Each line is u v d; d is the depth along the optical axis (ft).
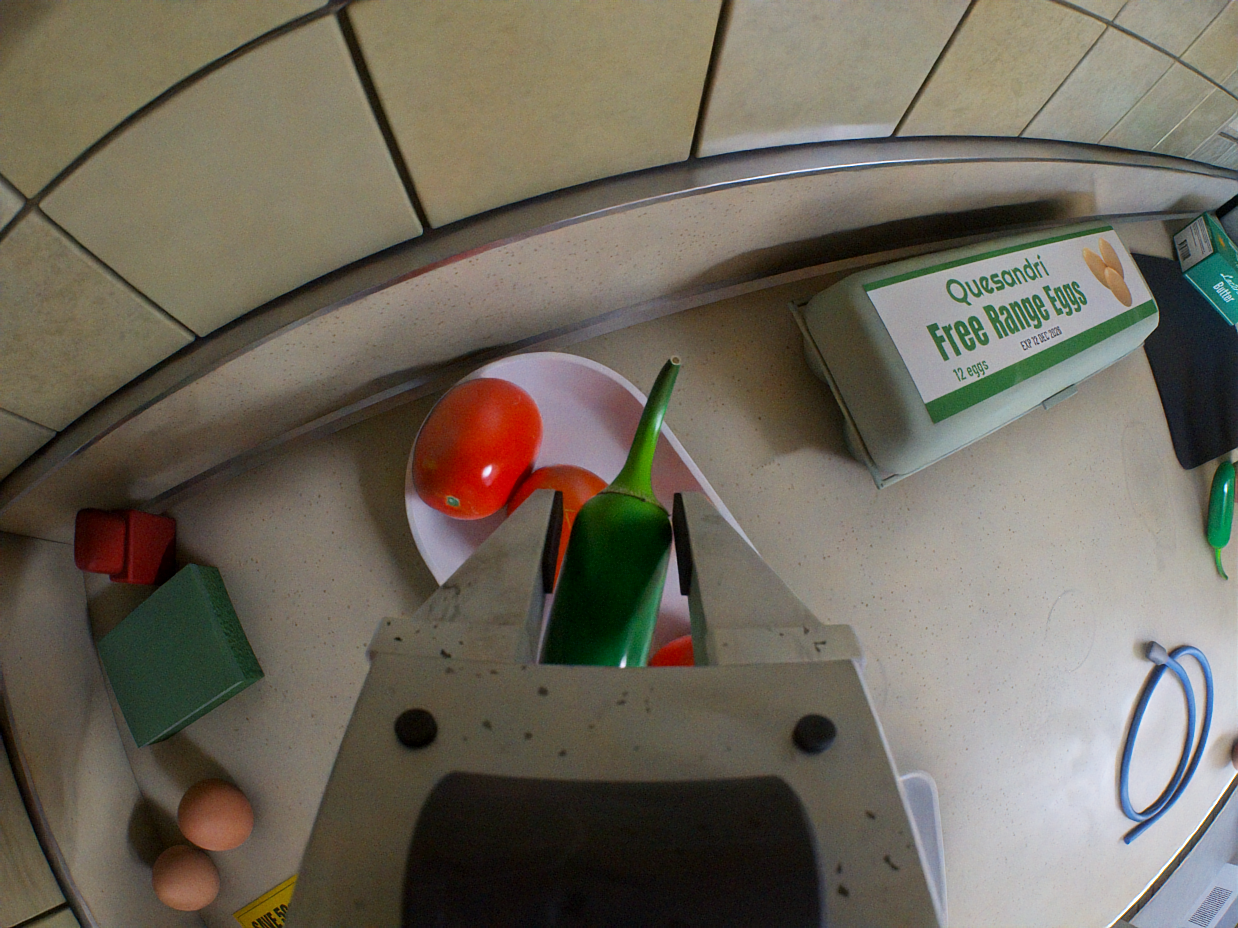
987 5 0.427
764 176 0.694
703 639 0.359
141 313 0.475
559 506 0.489
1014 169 0.822
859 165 0.717
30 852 0.344
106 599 0.807
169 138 0.302
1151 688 0.892
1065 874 0.808
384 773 0.202
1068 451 1.012
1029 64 0.548
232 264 0.503
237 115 0.330
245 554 0.861
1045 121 0.715
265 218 0.470
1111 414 1.046
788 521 0.938
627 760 0.221
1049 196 0.977
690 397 0.970
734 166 0.692
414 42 0.358
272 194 0.445
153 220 0.372
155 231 0.386
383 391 0.913
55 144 0.210
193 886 0.595
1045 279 0.827
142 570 0.729
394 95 0.408
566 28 0.406
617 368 0.972
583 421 0.925
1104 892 0.791
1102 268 0.858
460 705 0.241
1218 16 0.296
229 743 0.784
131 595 0.817
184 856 0.633
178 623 0.734
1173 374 1.087
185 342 0.575
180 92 0.270
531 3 0.363
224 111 0.317
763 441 0.963
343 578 0.870
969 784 0.857
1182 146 0.829
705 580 0.393
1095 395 1.051
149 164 0.311
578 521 0.486
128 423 0.593
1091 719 0.892
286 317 0.610
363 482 0.904
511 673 0.261
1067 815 0.843
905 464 0.815
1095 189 0.977
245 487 0.885
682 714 0.244
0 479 0.504
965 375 0.765
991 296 0.803
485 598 0.365
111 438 0.595
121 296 0.429
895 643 0.907
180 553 0.848
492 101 0.469
